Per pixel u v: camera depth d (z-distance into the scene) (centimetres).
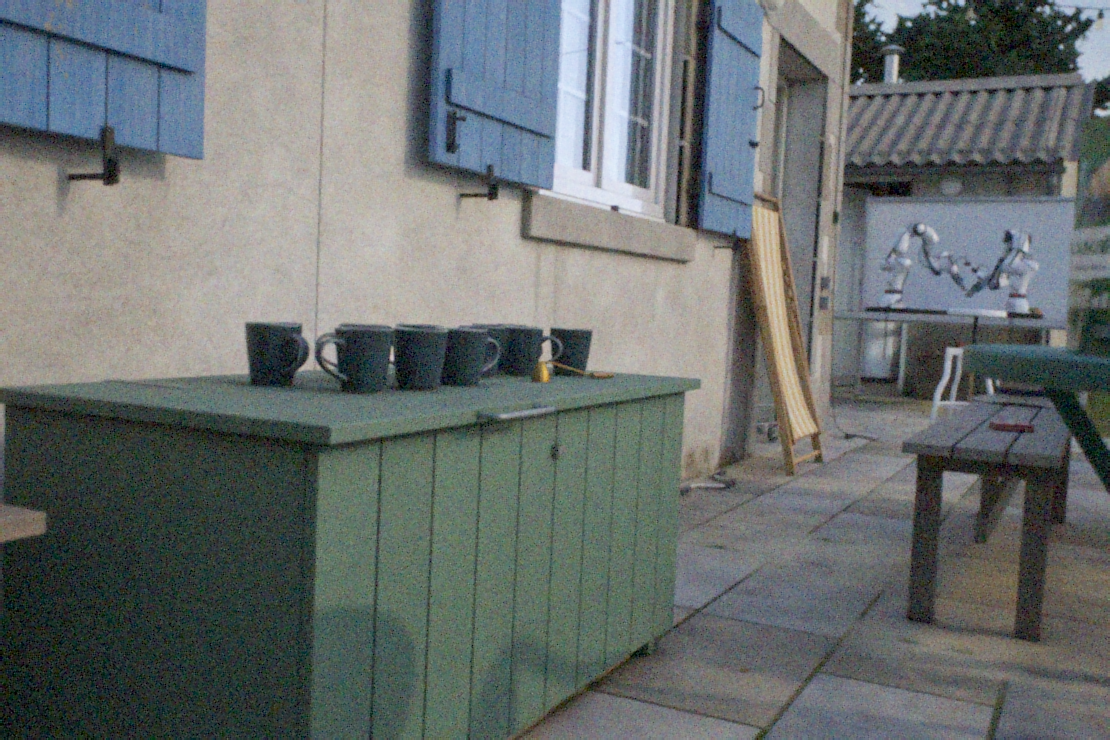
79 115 169.0
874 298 971.2
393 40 252.8
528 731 185.0
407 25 257.2
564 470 179.1
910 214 954.5
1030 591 249.3
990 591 294.0
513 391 175.1
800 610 266.4
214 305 208.0
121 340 189.0
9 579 147.3
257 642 127.3
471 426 151.5
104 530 138.3
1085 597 292.2
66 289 178.3
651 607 219.7
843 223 1086.7
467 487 151.7
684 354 443.4
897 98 1169.4
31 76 161.2
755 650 233.3
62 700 143.1
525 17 291.2
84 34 166.9
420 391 167.3
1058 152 941.9
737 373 509.7
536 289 324.6
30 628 145.5
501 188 301.9
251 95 212.9
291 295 227.4
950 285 941.9
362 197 246.5
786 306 533.3
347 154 240.6
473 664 156.7
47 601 143.7
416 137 263.7
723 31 434.3
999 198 919.4
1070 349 86.8
